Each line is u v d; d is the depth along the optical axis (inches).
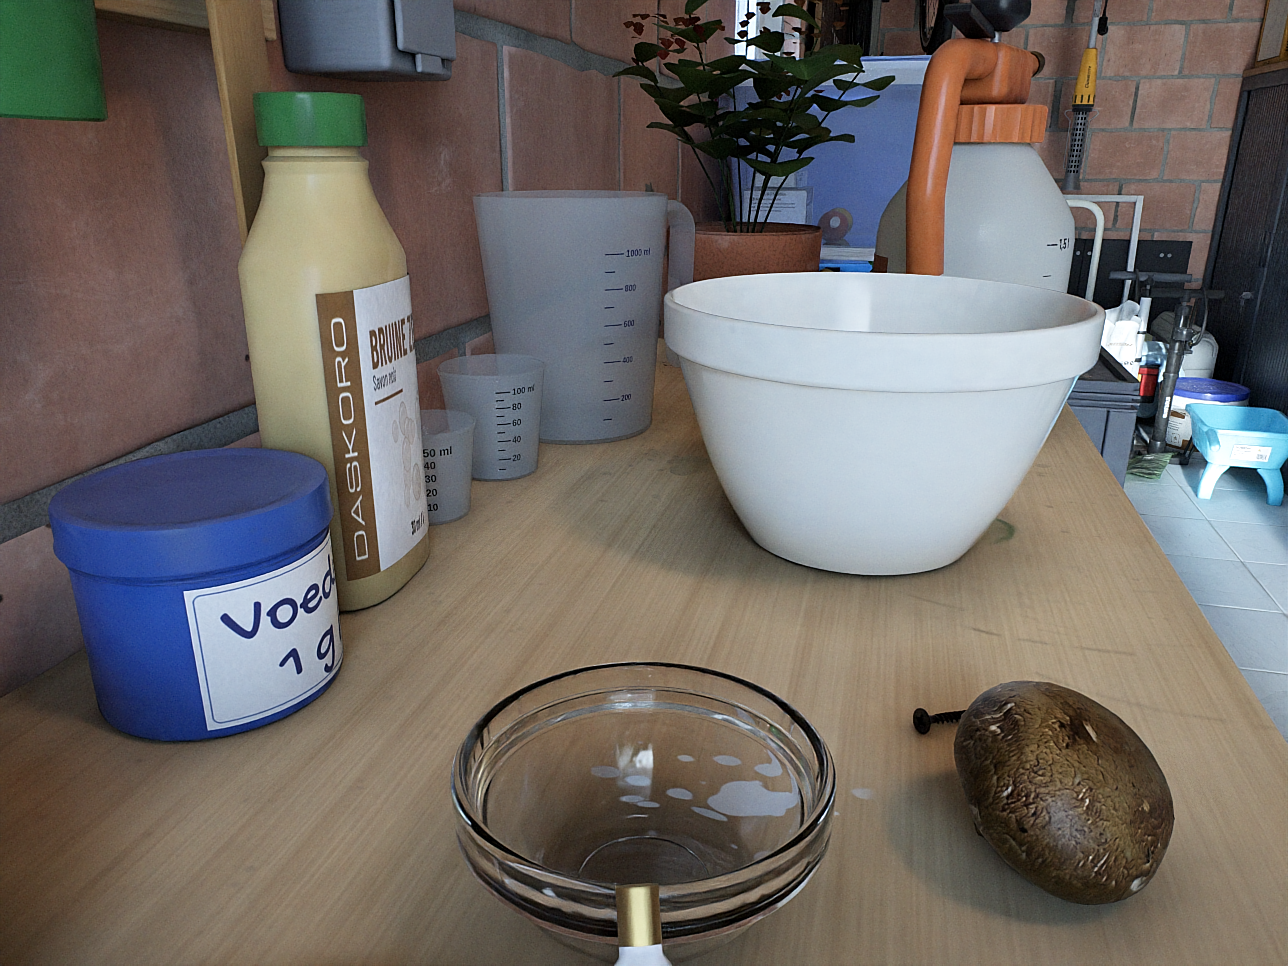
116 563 10.87
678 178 49.90
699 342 15.21
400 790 10.96
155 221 14.94
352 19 16.91
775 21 96.17
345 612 15.17
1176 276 127.23
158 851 10.00
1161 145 155.27
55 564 13.70
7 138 12.36
